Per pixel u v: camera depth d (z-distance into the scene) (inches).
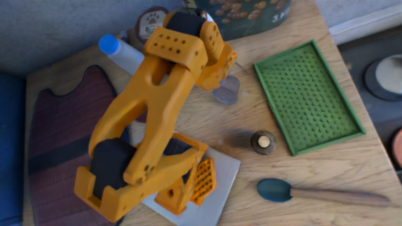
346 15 28.91
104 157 5.91
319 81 13.78
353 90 13.23
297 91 14.11
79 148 18.11
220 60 9.62
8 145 21.48
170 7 20.24
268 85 14.71
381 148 12.17
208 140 15.57
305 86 14.01
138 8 19.48
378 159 12.10
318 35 14.62
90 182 6.02
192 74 6.67
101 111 18.46
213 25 6.78
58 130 19.63
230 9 12.97
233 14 13.47
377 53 34.11
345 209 12.11
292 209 12.94
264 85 14.62
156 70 6.99
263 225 13.27
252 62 15.74
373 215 11.65
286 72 14.49
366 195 11.49
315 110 13.50
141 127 17.66
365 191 11.99
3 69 23.67
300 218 12.71
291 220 12.84
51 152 18.94
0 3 15.98
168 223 15.23
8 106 22.51
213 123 15.72
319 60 14.07
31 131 20.66
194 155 9.76
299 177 13.18
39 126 20.52
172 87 6.32
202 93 16.52
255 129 14.65
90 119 18.51
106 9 18.77
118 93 19.20
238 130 15.01
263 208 13.47
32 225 19.19
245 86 15.52
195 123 16.18
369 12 29.51
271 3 12.92
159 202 12.30
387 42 33.92
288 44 15.16
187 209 14.43
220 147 15.17
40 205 18.45
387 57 31.45
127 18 20.38
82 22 19.60
